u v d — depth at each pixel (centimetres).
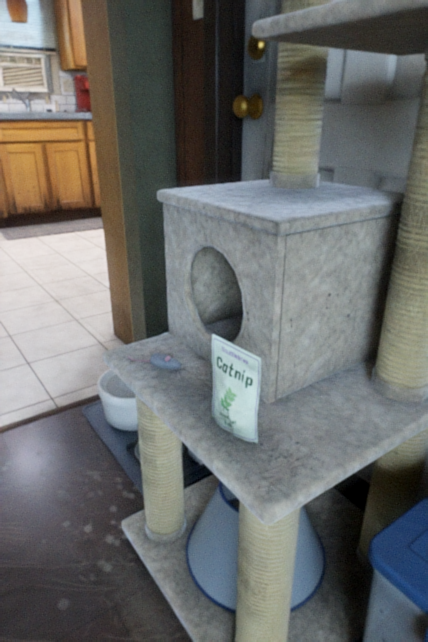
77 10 396.7
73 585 96.8
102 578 98.3
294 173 85.3
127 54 128.5
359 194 80.4
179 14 128.3
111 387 144.3
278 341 69.7
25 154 383.7
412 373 72.3
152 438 91.5
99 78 157.6
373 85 94.0
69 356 188.7
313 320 73.0
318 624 86.5
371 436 66.1
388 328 72.6
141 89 134.1
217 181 132.3
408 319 69.3
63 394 163.1
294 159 84.3
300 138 82.7
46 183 402.3
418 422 69.5
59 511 114.8
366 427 68.1
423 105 60.2
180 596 91.5
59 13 405.9
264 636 72.7
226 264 98.3
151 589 96.0
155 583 97.2
